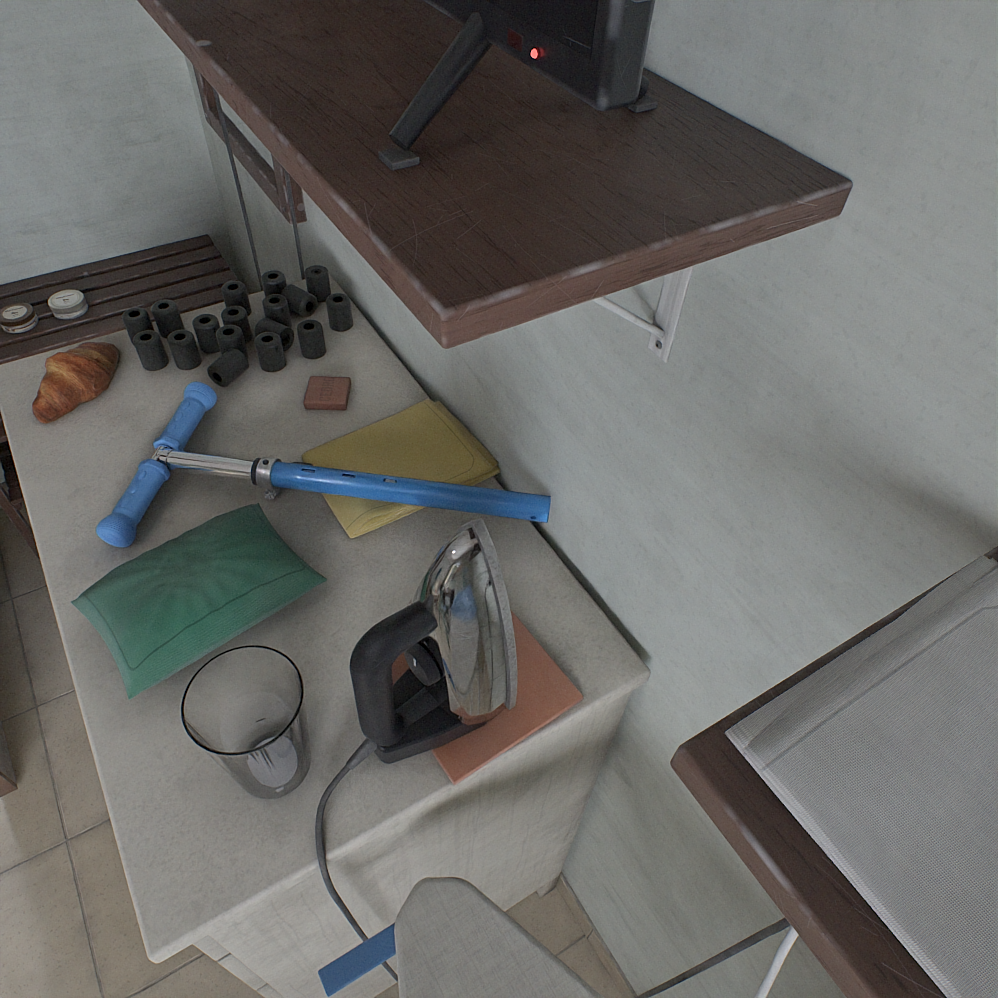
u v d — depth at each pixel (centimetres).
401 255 32.5
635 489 67.7
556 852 121.9
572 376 69.7
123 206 168.6
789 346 46.1
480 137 40.2
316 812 65.5
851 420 44.2
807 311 44.0
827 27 36.6
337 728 70.5
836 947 26.4
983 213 33.7
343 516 85.9
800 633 55.5
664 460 62.1
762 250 45.1
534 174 37.7
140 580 71.6
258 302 114.0
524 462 86.1
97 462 91.6
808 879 27.8
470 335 31.5
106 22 144.6
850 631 50.9
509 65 47.0
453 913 64.4
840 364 43.4
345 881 74.7
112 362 101.1
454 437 94.1
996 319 34.9
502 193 36.3
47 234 164.4
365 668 55.0
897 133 35.6
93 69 148.5
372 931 94.3
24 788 155.8
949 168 34.2
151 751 68.6
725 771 30.3
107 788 66.3
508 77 45.7
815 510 49.5
